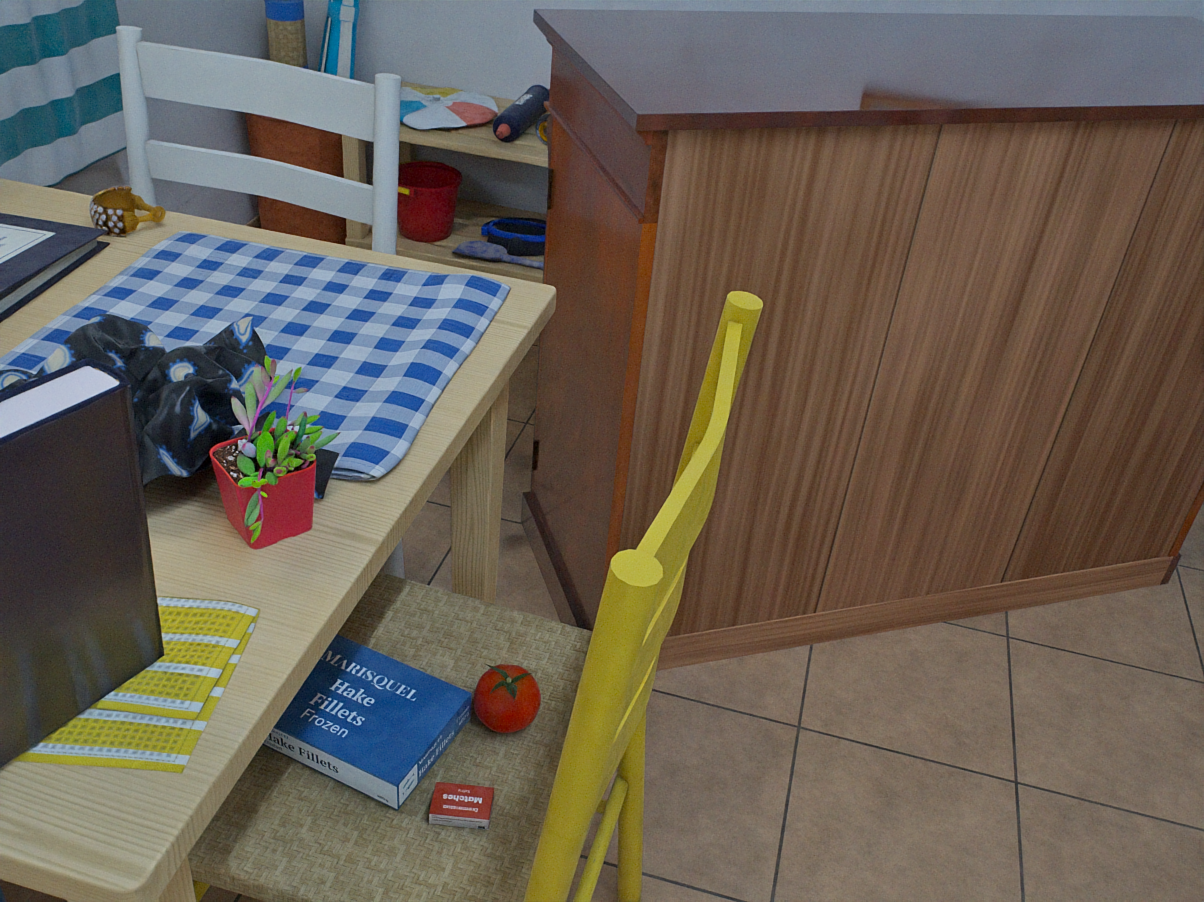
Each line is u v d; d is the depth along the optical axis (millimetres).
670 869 1505
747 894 1483
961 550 1867
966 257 1513
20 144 1933
